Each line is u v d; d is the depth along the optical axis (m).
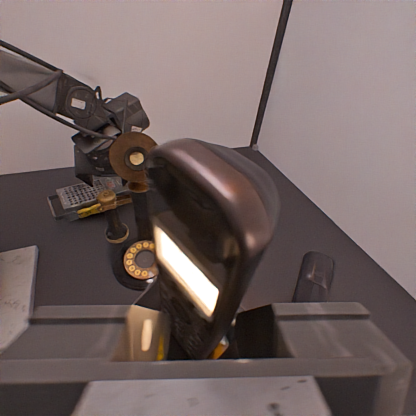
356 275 0.573
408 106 0.484
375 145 0.557
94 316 0.062
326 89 0.646
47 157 0.724
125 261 0.486
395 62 0.490
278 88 0.811
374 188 0.579
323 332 0.060
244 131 0.946
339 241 0.650
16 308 0.422
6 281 0.456
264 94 0.852
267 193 0.067
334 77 0.618
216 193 0.059
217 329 0.104
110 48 0.613
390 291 0.549
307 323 0.063
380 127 0.540
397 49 0.483
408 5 0.454
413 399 0.398
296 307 0.067
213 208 0.062
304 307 0.067
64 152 0.734
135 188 0.428
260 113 0.896
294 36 0.709
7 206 0.617
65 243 0.552
